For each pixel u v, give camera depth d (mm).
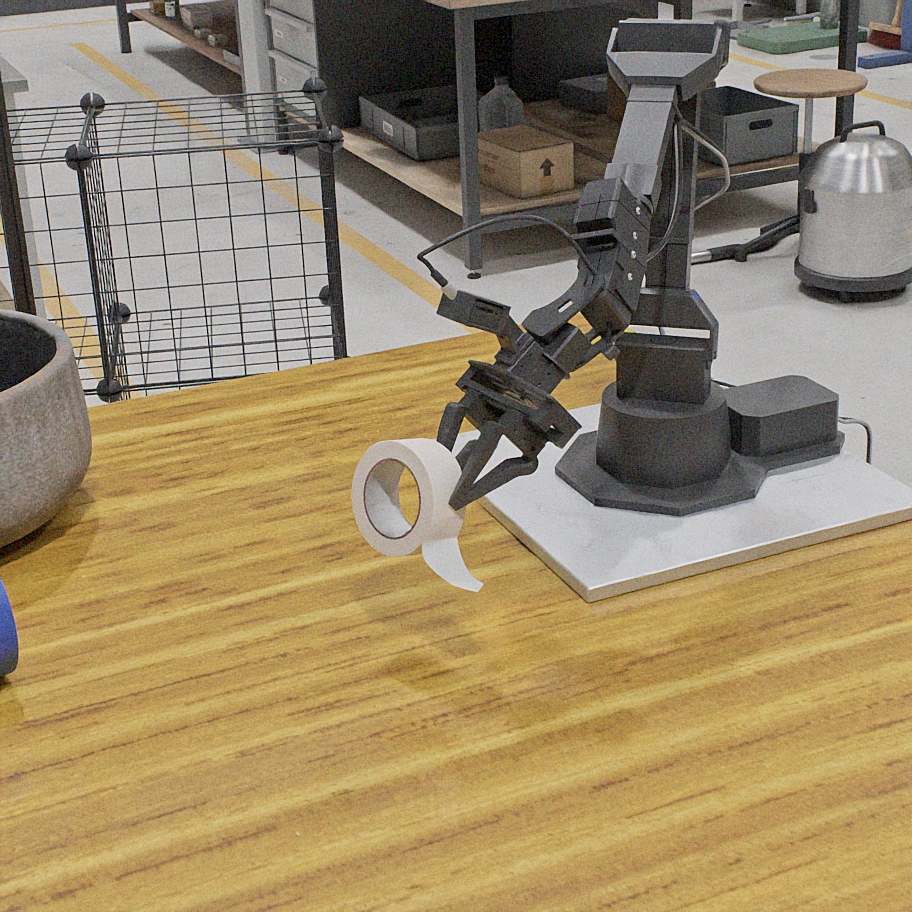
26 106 7919
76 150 2366
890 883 1132
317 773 1274
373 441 1851
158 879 1167
